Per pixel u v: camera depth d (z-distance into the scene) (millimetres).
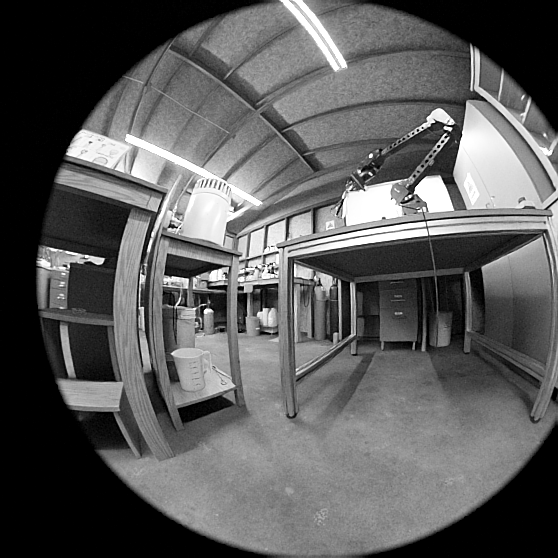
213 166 1987
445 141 314
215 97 938
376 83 786
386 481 187
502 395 297
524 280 407
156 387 498
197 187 577
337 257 846
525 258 387
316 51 504
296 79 864
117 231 370
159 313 383
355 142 1797
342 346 1132
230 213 2953
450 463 157
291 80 904
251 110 1340
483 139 412
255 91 1037
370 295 2041
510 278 548
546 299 225
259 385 853
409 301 1421
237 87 923
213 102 994
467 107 353
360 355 1448
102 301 309
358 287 2135
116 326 184
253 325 2340
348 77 794
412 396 627
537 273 295
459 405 413
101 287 310
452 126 258
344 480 220
